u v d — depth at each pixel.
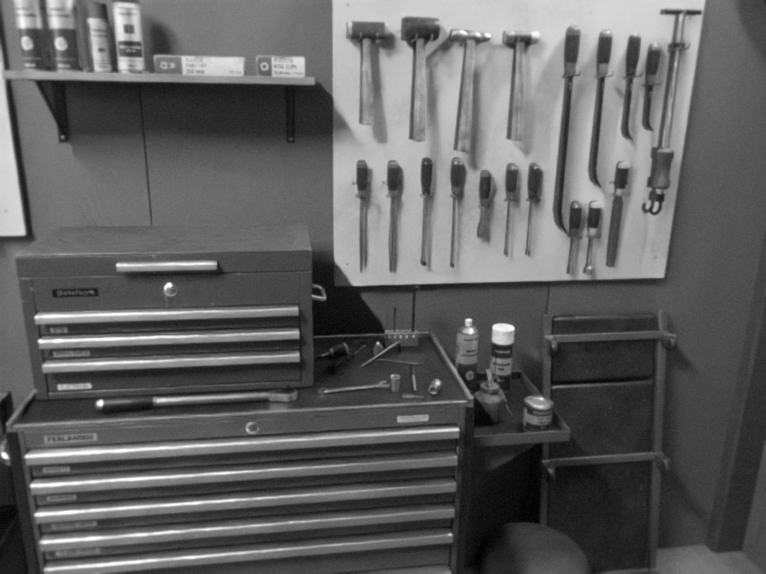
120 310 1.538
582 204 2.034
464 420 1.613
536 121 1.936
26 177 1.797
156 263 1.501
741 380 2.326
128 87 1.770
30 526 1.515
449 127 1.903
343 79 1.819
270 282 1.571
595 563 2.264
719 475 2.459
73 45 1.603
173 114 1.807
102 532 1.546
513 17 1.840
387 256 1.988
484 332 2.144
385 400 1.606
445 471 1.650
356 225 1.945
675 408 2.347
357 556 1.684
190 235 1.682
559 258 2.076
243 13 1.760
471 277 2.049
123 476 1.506
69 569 1.539
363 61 1.778
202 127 1.828
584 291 2.156
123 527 1.565
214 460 1.544
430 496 1.664
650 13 1.895
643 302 2.202
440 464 1.607
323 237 1.971
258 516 1.614
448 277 2.037
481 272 2.049
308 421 1.549
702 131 2.056
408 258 2.000
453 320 2.115
